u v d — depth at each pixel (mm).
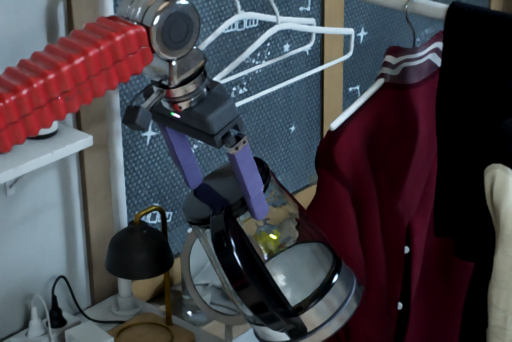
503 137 1742
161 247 2217
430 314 2295
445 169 2032
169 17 1491
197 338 2351
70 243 2411
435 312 2294
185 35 1515
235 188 1678
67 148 2128
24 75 1420
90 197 2395
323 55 3010
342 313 1733
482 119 1941
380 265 2022
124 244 2207
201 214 1675
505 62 1885
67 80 1433
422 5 1968
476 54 1912
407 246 2202
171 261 2241
